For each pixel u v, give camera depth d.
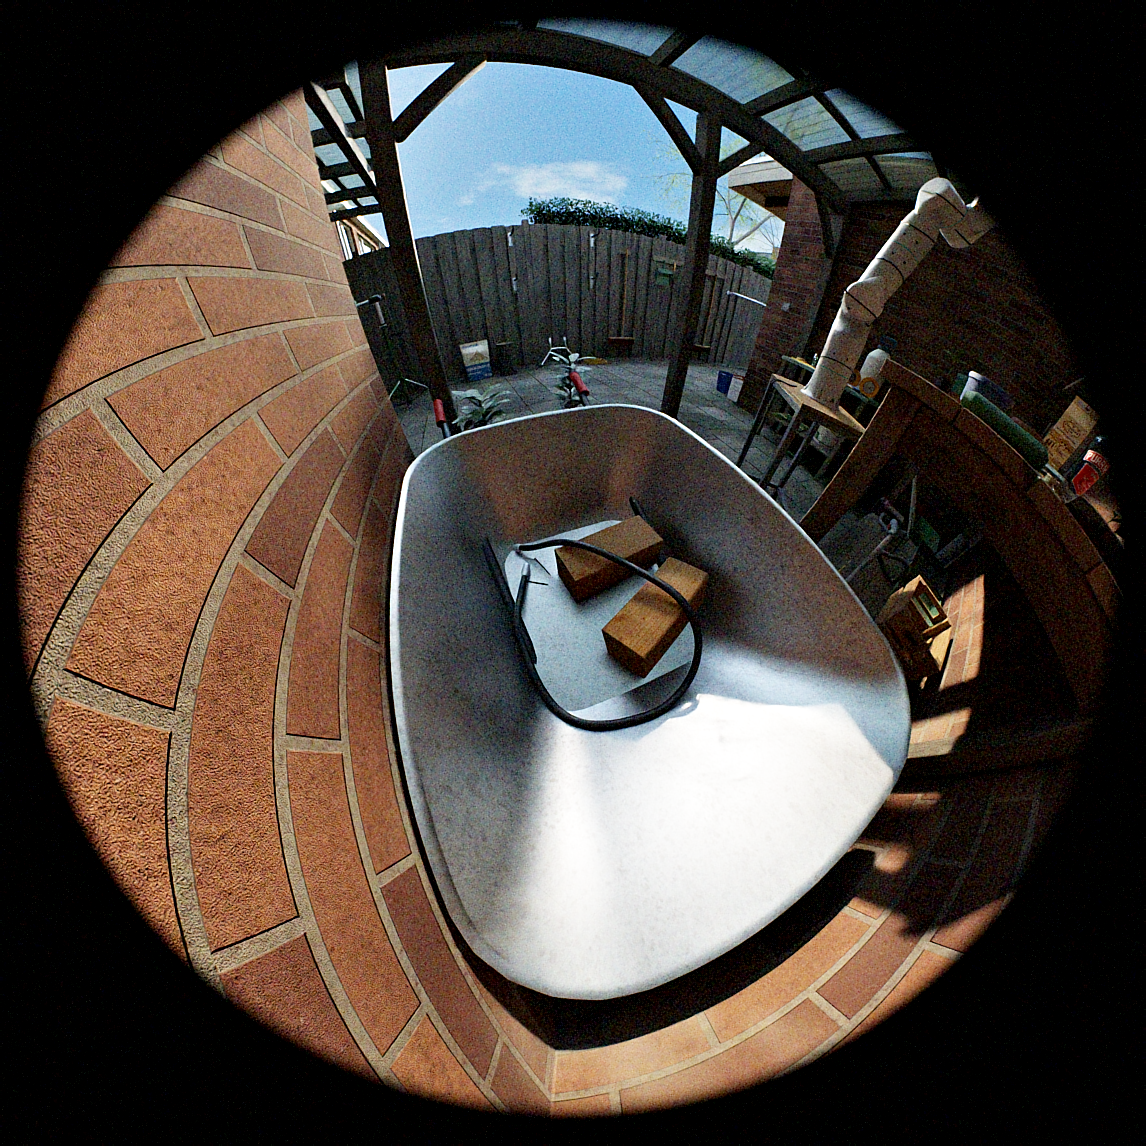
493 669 0.370
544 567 0.585
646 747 0.315
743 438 1.657
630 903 0.126
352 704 0.165
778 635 0.355
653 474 0.590
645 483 0.613
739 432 1.718
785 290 1.021
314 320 0.157
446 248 1.335
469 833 0.163
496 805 0.212
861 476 0.224
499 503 0.587
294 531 0.152
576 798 0.259
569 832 0.212
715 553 0.466
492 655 0.389
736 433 1.700
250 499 0.105
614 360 3.033
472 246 1.411
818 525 0.319
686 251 0.666
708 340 2.997
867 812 0.102
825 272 0.646
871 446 0.195
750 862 0.126
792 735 0.238
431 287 1.620
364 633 0.223
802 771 0.188
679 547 0.544
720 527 0.451
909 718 0.141
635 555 0.494
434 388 0.903
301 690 0.118
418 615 0.289
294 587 0.142
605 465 0.624
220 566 0.077
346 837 0.086
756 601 0.393
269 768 0.067
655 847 0.178
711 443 1.566
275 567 0.125
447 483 0.505
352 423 0.273
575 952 0.084
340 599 0.199
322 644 0.157
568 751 0.337
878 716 0.175
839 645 0.263
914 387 0.108
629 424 0.582
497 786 0.233
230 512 0.087
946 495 0.637
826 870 0.082
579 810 0.242
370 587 0.262
